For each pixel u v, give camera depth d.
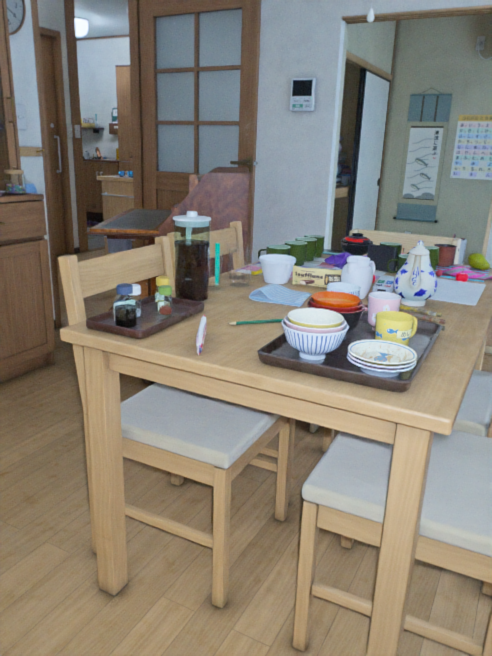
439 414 0.895
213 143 3.751
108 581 1.461
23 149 3.113
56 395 2.636
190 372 1.171
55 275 3.502
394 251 1.936
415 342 1.218
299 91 3.468
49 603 1.441
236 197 2.574
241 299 1.545
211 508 1.846
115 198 4.504
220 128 3.696
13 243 2.891
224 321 1.341
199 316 1.374
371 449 1.348
